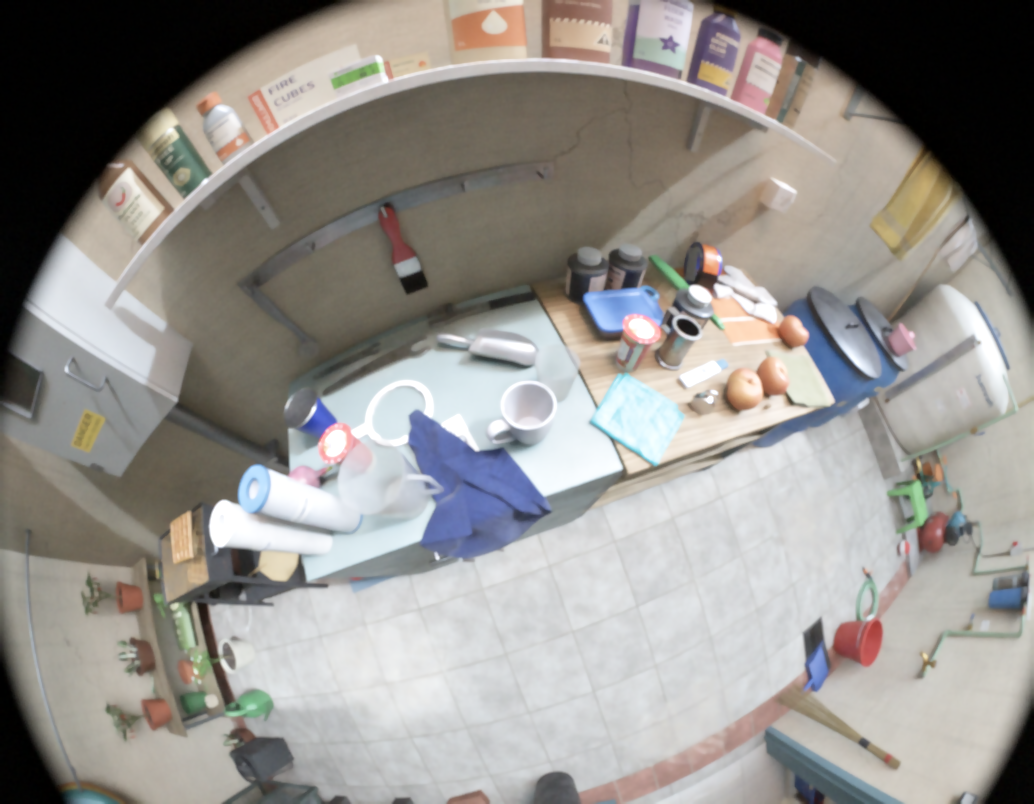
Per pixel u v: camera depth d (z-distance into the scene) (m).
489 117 0.203
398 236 0.379
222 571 0.702
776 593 1.228
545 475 0.537
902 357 0.584
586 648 1.235
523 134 0.247
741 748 1.090
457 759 1.157
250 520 0.323
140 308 0.159
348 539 0.530
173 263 0.157
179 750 0.630
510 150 0.277
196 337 0.324
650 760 1.120
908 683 0.542
